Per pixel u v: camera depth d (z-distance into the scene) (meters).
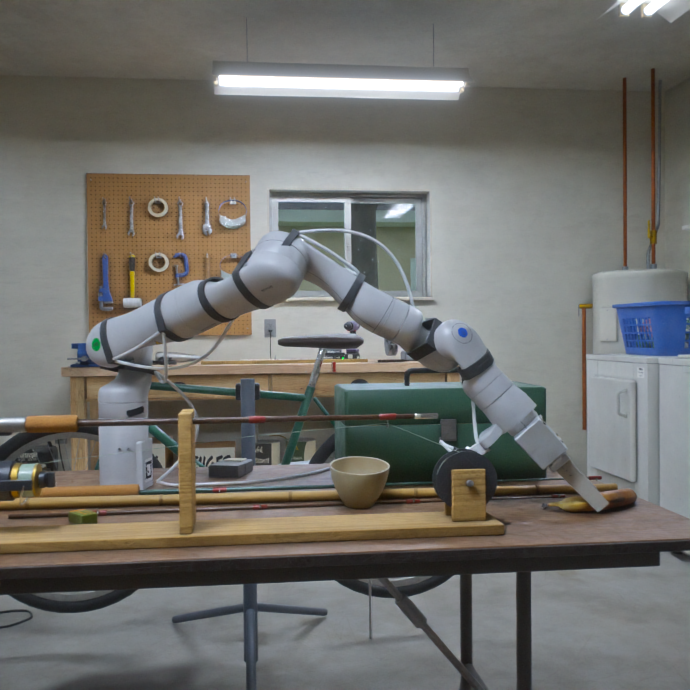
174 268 4.865
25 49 4.337
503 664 2.505
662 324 3.923
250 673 2.310
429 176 5.054
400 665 2.505
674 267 5.125
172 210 4.858
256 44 4.295
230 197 4.814
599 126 5.173
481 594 3.176
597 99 5.168
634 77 4.916
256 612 2.468
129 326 1.486
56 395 4.822
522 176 5.122
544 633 2.759
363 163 5.006
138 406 1.559
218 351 4.926
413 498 1.410
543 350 5.157
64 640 2.738
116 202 4.820
